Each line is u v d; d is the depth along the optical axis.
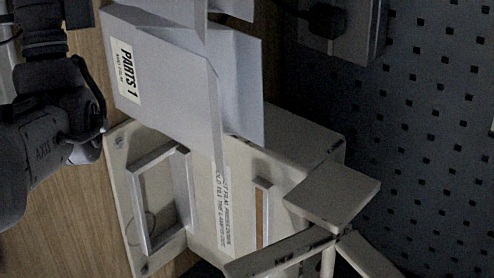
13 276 0.534
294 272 0.630
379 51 0.682
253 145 0.593
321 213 0.505
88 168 0.594
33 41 0.394
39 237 0.556
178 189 0.704
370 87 0.735
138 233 0.677
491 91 0.625
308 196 0.526
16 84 0.393
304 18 0.669
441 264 0.761
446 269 0.758
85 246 0.619
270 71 0.835
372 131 0.758
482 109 0.640
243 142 0.600
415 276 0.836
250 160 0.603
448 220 0.727
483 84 0.629
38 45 0.395
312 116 0.820
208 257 0.744
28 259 0.549
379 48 0.679
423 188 0.736
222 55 0.531
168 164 0.693
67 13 0.408
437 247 0.755
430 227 0.751
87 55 0.554
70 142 0.363
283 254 0.476
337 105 0.782
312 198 0.524
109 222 0.643
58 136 0.355
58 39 0.404
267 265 0.465
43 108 0.358
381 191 0.786
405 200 0.763
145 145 0.649
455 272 0.749
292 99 0.833
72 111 0.387
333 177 0.552
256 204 0.605
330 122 0.877
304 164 0.562
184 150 0.672
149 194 0.678
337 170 0.562
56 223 0.573
